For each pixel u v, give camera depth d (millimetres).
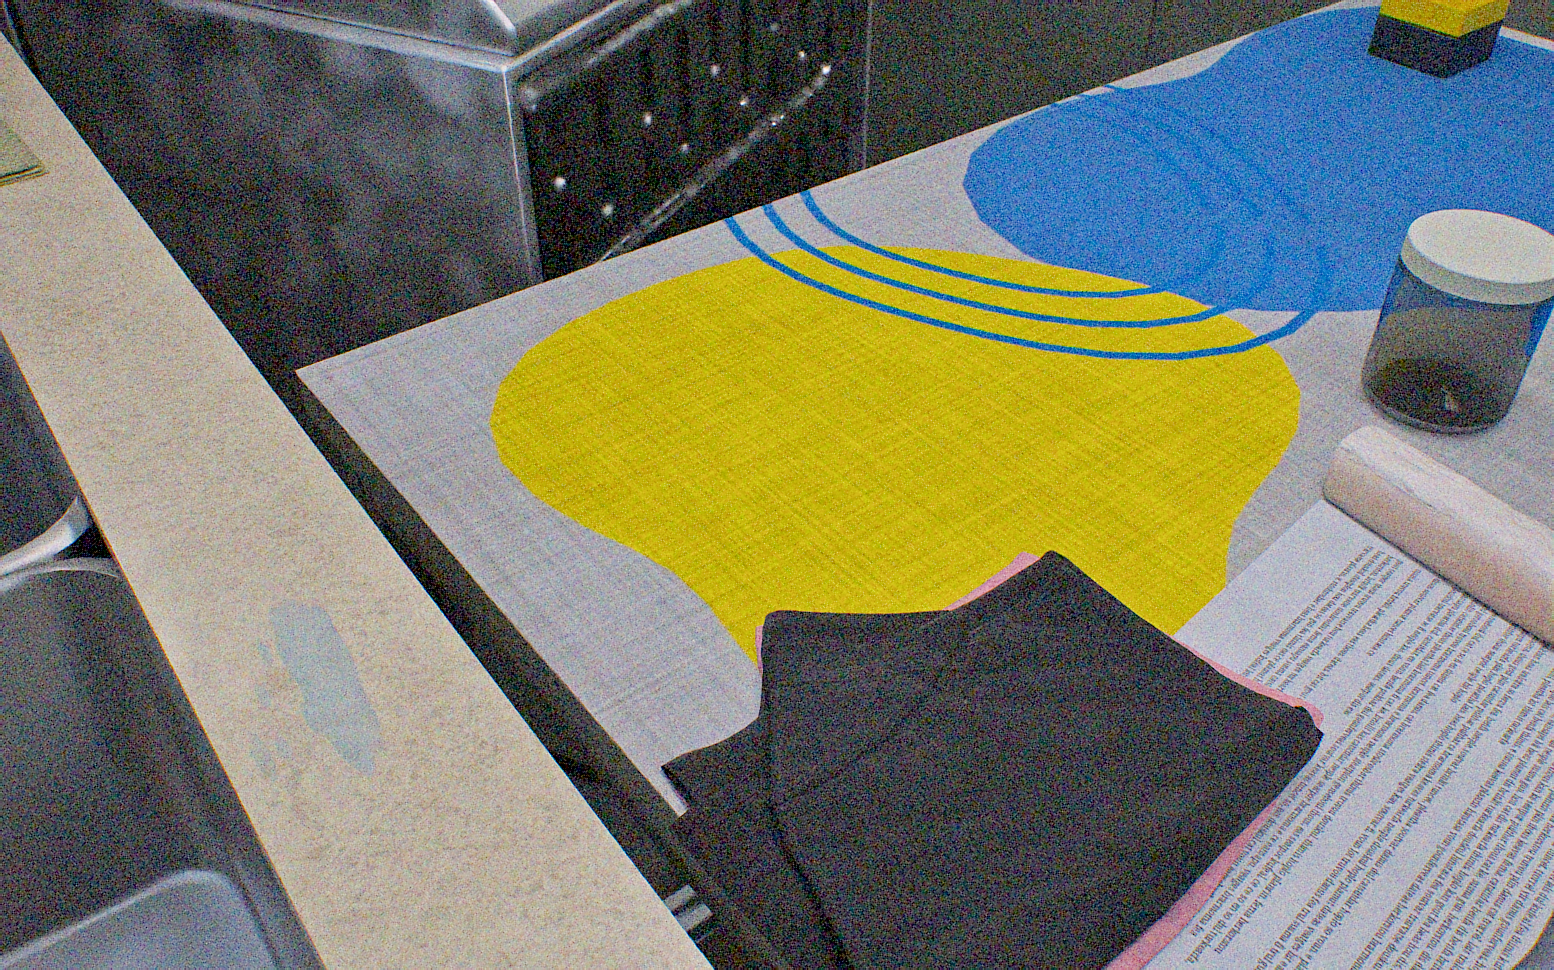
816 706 510
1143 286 788
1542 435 673
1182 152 934
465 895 400
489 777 435
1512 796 495
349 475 752
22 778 582
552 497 632
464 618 815
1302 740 482
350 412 685
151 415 593
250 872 548
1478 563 573
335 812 423
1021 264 809
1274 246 827
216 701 460
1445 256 629
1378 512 607
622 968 381
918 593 580
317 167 1178
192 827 640
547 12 1055
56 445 601
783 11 1456
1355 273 801
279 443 577
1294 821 486
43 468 809
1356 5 1171
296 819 421
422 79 1066
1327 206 870
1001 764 484
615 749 518
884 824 463
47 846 607
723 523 617
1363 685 538
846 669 528
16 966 619
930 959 421
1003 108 2250
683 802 492
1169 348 735
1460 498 587
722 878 462
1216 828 456
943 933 429
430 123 1089
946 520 619
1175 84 1030
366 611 495
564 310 765
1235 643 557
